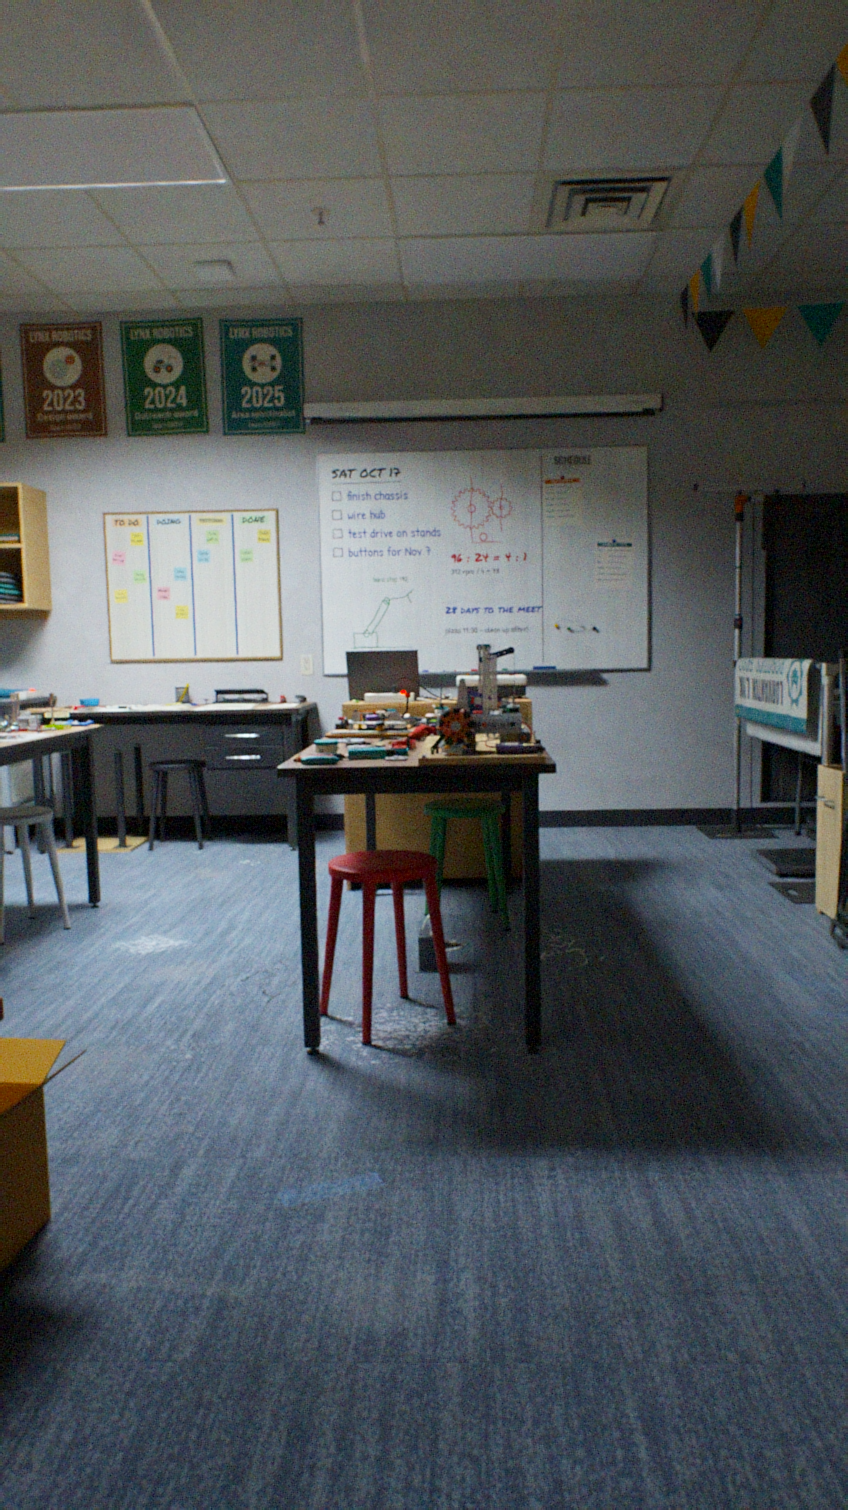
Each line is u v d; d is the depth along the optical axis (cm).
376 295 554.7
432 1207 191.1
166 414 574.3
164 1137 220.8
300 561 581.2
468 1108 232.0
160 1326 158.7
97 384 574.0
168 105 358.3
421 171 412.1
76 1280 170.8
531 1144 214.6
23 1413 140.9
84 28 314.1
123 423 576.4
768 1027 277.5
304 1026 263.0
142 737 593.9
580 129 381.0
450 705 435.8
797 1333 154.3
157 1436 136.3
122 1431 137.3
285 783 594.1
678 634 579.2
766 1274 168.9
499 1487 127.0
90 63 332.7
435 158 401.4
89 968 341.4
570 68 340.8
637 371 565.6
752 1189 195.3
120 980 328.2
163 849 548.0
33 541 563.2
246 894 442.1
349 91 352.2
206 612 584.3
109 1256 177.4
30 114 360.9
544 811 591.1
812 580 547.9
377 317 566.7
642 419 568.0
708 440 568.1
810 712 446.0
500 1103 234.2
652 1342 152.9
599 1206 190.3
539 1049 263.7
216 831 597.9
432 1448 133.4
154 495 579.9
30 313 571.9
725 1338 153.5
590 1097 236.5
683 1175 200.9
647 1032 275.6
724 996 302.7
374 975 328.4
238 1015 294.4
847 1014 286.1
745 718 528.8
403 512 575.6
